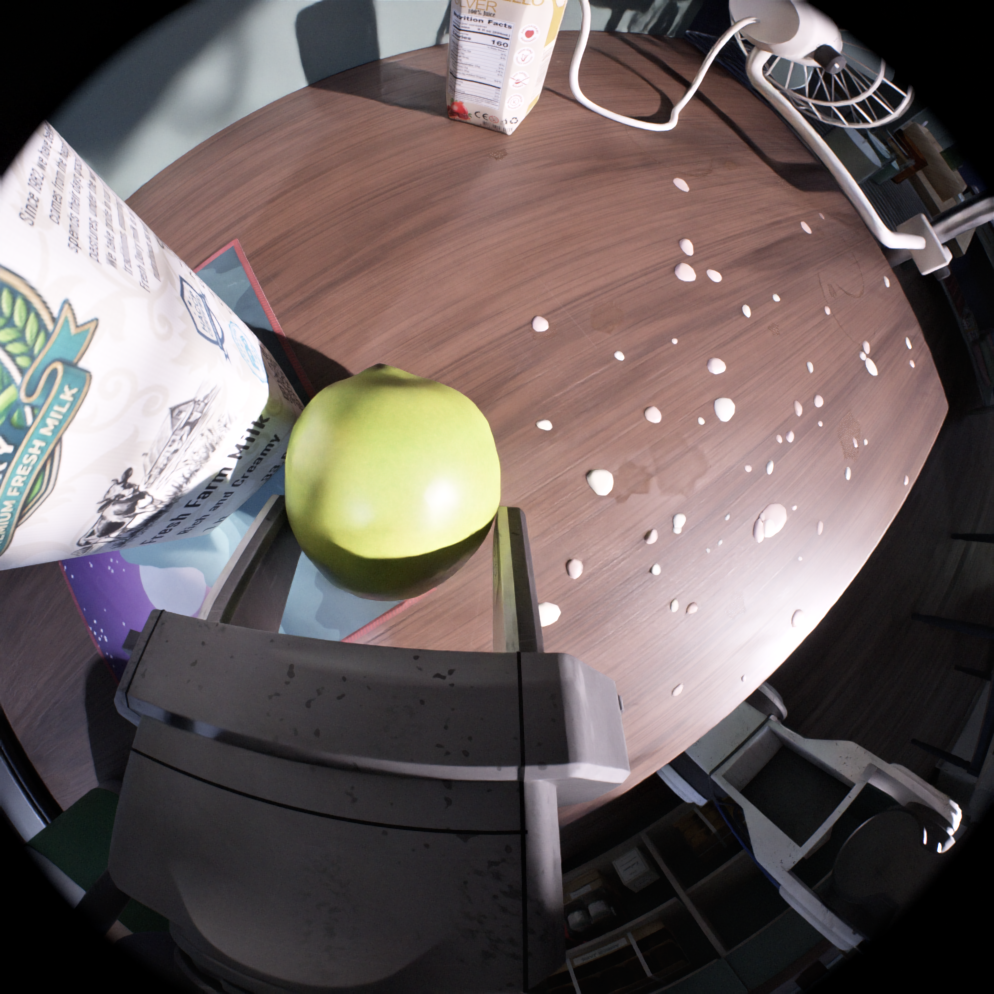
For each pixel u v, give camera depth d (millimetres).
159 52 57
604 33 180
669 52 187
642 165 176
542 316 167
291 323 155
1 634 123
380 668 68
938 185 284
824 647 1209
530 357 167
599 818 1098
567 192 170
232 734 53
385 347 160
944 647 1393
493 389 165
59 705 132
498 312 165
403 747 57
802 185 194
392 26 131
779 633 181
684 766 426
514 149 168
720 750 399
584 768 58
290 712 59
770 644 180
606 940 651
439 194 163
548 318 168
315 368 157
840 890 138
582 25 113
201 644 65
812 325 187
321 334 157
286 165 154
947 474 1373
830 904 137
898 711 1318
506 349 166
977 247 916
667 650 172
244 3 60
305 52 123
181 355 59
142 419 57
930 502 1333
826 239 194
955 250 315
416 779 55
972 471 1450
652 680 171
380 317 160
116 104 68
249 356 98
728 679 177
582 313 169
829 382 188
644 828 1053
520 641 88
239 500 135
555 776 57
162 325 51
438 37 155
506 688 67
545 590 166
